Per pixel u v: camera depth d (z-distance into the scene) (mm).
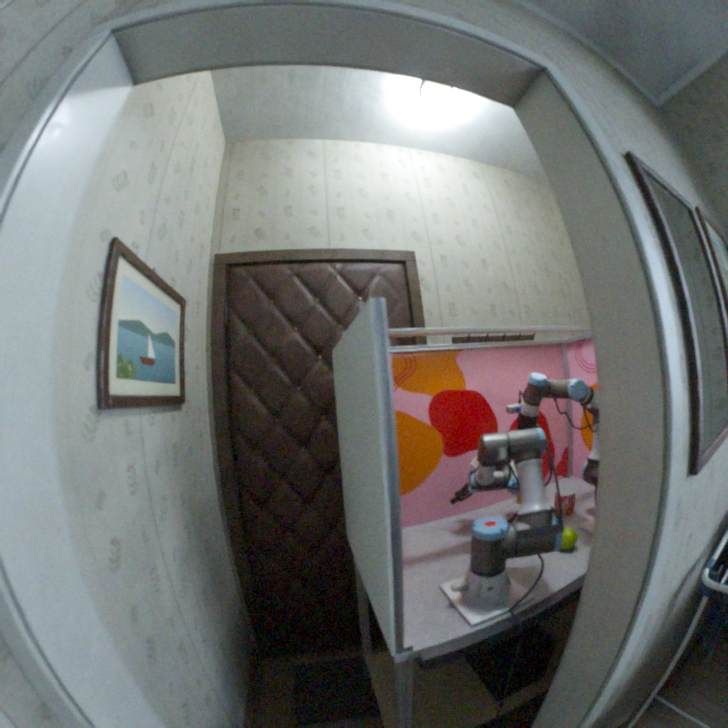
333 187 1390
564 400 1217
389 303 1351
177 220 829
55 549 197
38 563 161
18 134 149
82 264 382
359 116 1261
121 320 521
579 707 216
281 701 718
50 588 162
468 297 1440
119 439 493
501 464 682
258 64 374
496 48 325
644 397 307
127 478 495
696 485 291
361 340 553
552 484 1137
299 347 1247
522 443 635
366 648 886
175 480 743
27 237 197
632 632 215
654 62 462
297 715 639
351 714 651
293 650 1040
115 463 462
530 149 1410
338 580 1147
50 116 171
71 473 324
